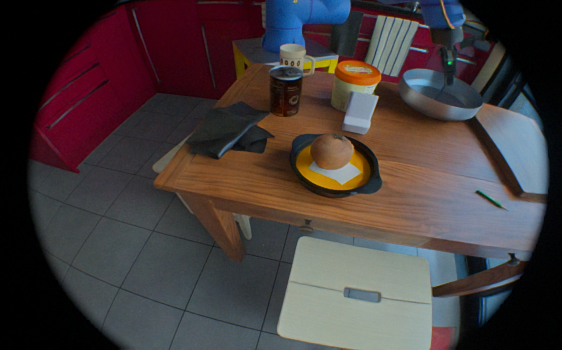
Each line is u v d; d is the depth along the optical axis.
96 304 0.836
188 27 1.325
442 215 0.388
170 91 1.892
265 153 0.470
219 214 0.550
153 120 1.683
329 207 0.390
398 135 0.531
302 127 0.533
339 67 0.520
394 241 0.461
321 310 0.538
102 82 1.308
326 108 0.590
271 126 0.530
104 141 1.512
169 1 1.184
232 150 0.471
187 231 1.111
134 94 1.617
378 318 0.527
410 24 1.037
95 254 0.990
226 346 0.794
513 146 0.501
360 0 1.047
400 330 0.506
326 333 0.502
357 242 1.116
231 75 1.590
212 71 1.588
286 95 0.498
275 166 0.447
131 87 1.567
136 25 1.346
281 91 0.490
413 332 0.501
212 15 1.238
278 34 0.889
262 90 0.636
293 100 0.516
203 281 0.959
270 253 1.061
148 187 1.273
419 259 0.633
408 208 0.396
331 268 0.611
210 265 1.008
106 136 1.521
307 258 0.627
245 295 0.931
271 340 0.820
